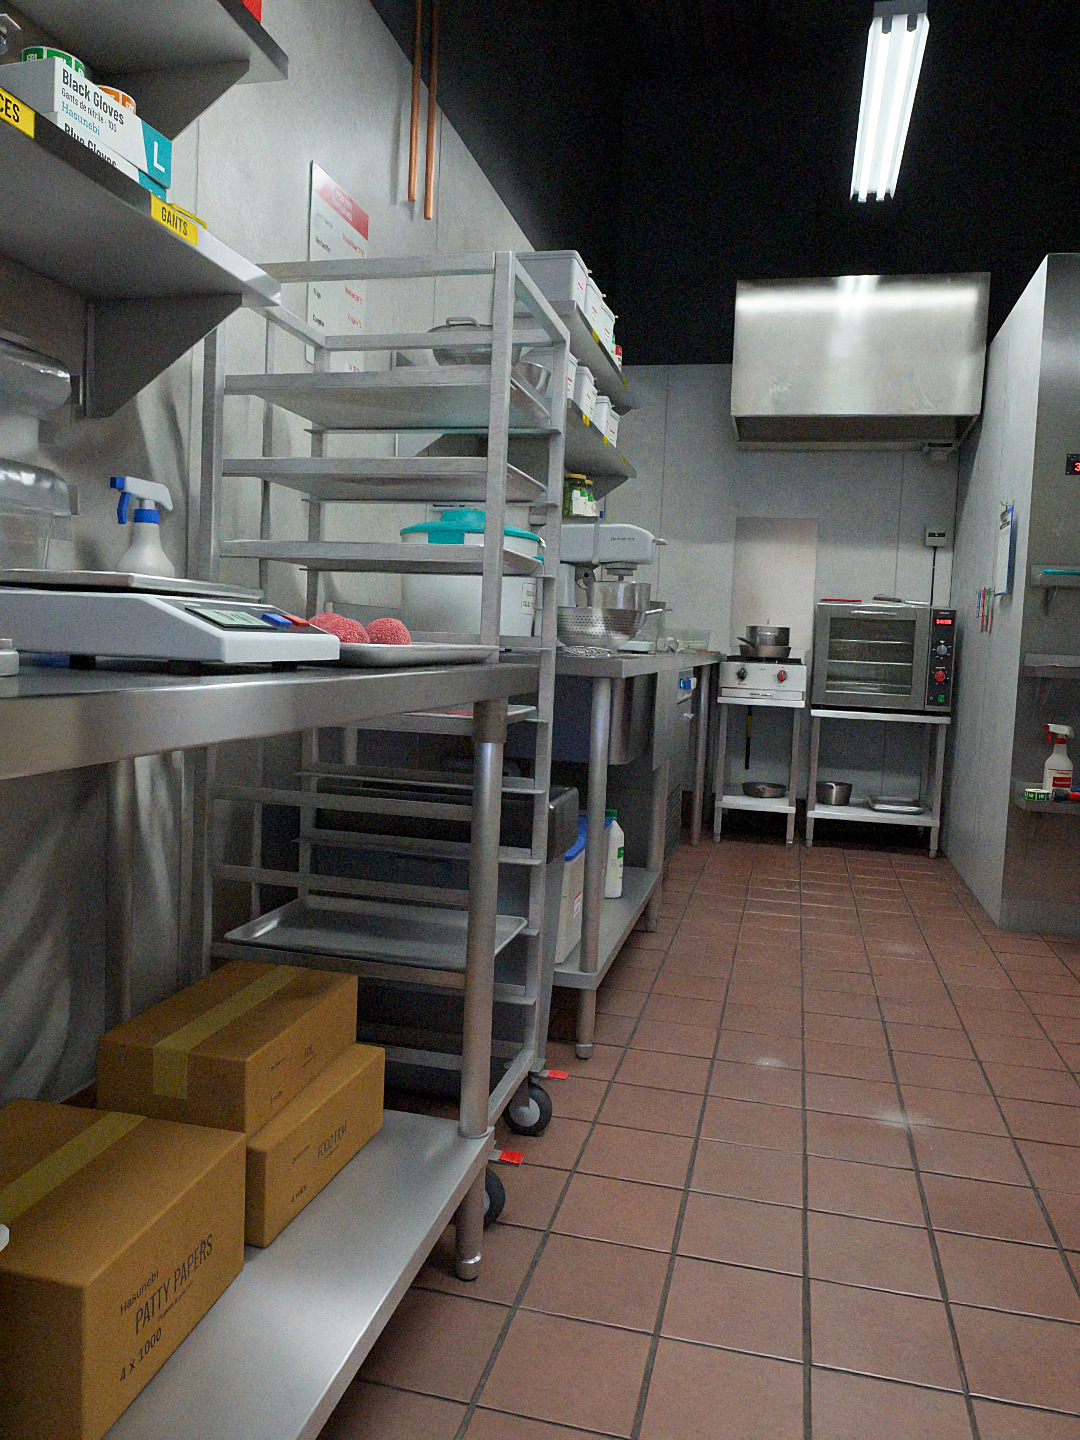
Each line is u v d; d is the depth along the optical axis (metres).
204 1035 1.268
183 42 1.446
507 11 3.482
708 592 5.594
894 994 2.894
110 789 1.611
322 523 2.046
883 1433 1.252
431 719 1.621
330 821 2.113
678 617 5.640
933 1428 1.263
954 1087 2.283
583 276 3.671
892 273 4.964
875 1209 1.765
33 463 1.463
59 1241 0.933
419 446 2.754
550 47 4.044
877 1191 1.825
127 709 0.581
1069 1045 2.559
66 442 1.536
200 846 1.703
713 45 5.141
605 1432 1.238
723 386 5.514
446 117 2.987
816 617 4.931
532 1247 1.614
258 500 2.091
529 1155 1.904
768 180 5.399
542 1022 2.187
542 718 1.950
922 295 4.549
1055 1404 1.310
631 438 5.645
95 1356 0.892
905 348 4.579
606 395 4.653
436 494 1.861
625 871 3.388
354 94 2.397
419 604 2.440
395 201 2.667
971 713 4.474
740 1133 2.026
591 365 4.155
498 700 1.455
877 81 3.334
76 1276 0.884
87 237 1.306
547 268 3.557
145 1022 1.301
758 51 5.244
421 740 3.100
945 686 4.781
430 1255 1.581
